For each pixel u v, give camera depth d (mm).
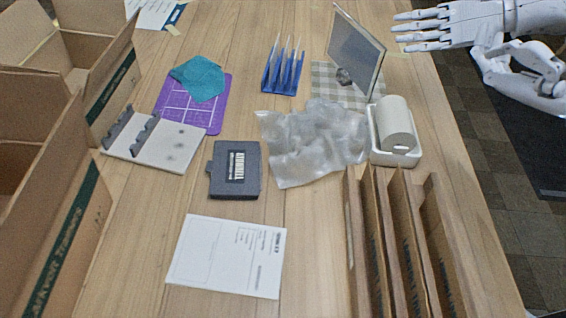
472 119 2130
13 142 456
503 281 517
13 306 333
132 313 452
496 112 2189
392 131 602
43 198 349
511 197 1773
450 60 2519
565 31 604
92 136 594
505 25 598
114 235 518
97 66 524
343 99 749
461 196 611
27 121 435
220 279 487
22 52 609
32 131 445
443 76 2388
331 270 509
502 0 606
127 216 540
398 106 636
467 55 2578
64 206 413
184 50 821
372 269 491
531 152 1982
